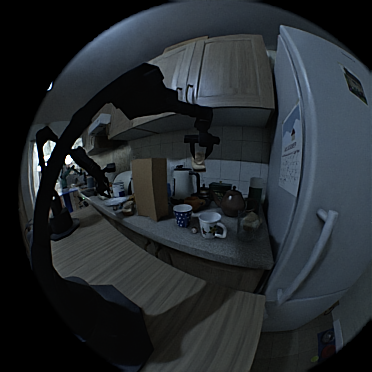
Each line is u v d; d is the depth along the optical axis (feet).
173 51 1.272
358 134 0.355
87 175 4.122
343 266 0.616
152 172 1.368
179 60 1.373
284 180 1.216
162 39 0.945
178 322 0.356
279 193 1.394
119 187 2.356
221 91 1.461
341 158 0.489
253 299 0.523
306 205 0.671
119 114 2.169
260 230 1.523
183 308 0.452
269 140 2.361
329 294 0.743
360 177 0.440
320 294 0.772
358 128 0.336
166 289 0.562
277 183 1.547
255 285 1.210
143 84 0.285
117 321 0.189
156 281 0.604
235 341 0.260
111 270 0.549
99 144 3.249
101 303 0.184
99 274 0.457
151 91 0.338
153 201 1.486
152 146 3.280
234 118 1.999
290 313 0.996
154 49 1.285
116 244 0.843
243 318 0.400
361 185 0.447
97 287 0.336
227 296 0.559
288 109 0.937
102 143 3.392
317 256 0.527
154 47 1.193
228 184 2.661
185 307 0.461
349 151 0.443
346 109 0.338
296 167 0.869
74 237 0.642
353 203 0.510
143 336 0.196
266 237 1.357
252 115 1.737
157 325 0.303
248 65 1.151
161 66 1.487
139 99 0.371
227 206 1.825
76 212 1.139
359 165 0.424
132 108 0.419
